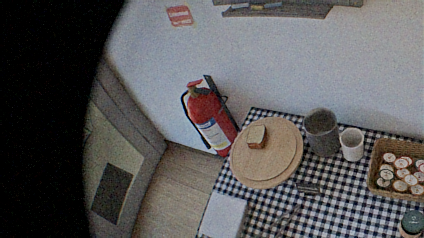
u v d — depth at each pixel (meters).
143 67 0.963
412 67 0.822
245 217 0.908
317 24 0.727
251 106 1.146
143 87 1.128
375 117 1.071
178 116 1.359
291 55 0.849
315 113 0.991
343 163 1.049
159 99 1.220
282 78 0.956
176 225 1.514
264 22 0.731
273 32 0.766
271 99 1.079
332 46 0.796
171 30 0.753
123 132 1.250
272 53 0.848
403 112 1.016
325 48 0.806
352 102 1.017
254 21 0.728
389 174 1.000
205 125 1.019
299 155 0.966
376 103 0.999
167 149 1.770
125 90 1.183
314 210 0.954
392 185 1.020
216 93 1.072
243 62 0.900
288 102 1.080
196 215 1.576
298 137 1.002
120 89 1.124
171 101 1.219
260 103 1.116
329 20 0.711
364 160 1.063
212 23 0.733
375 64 0.837
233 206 0.889
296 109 1.113
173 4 0.641
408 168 1.058
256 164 0.929
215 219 0.857
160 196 1.585
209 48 0.842
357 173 1.036
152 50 0.852
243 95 1.082
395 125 1.092
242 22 0.732
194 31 0.764
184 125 1.449
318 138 0.940
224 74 0.971
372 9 0.663
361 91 0.957
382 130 1.137
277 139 0.984
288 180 0.995
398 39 0.739
